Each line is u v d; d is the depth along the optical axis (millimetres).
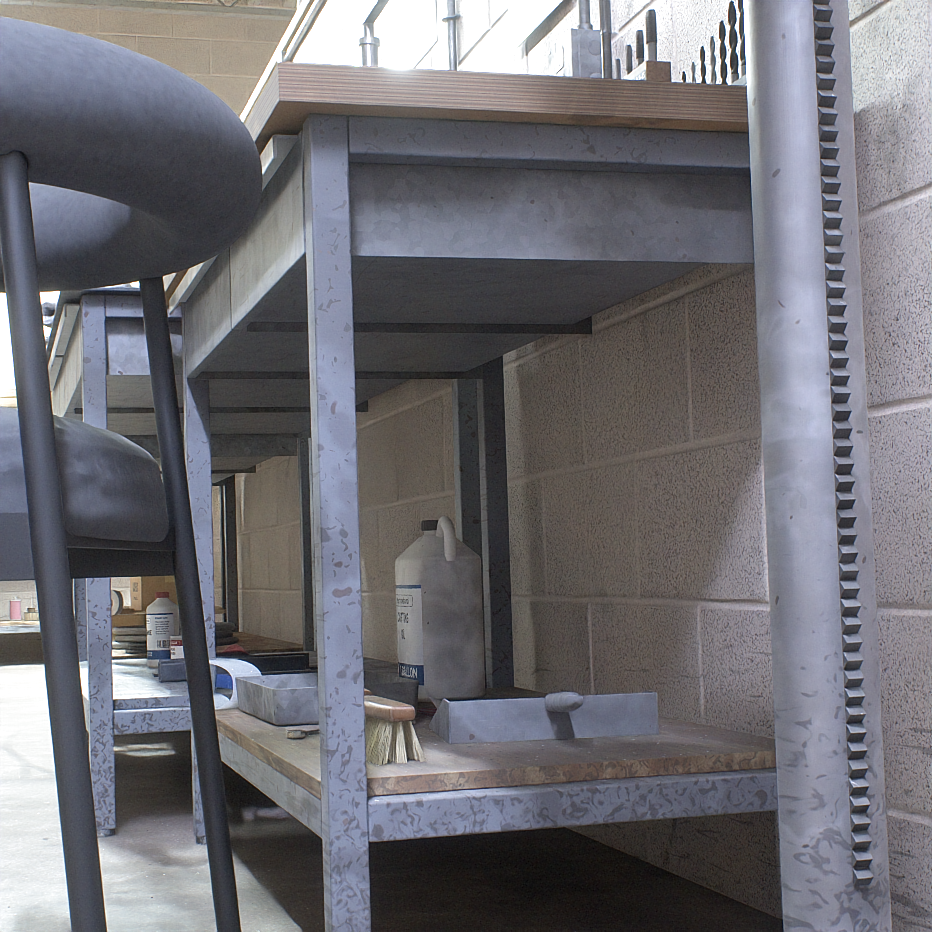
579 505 2574
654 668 2292
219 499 6015
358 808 1569
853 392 1136
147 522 1414
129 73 1220
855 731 1111
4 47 1150
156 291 1638
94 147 1203
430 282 1874
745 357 2001
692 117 1672
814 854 1117
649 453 2304
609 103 1648
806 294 1134
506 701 1904
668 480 2233
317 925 1983
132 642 4648
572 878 2226
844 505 1124
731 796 1673
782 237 1143
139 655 4306
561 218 1707
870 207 1713
